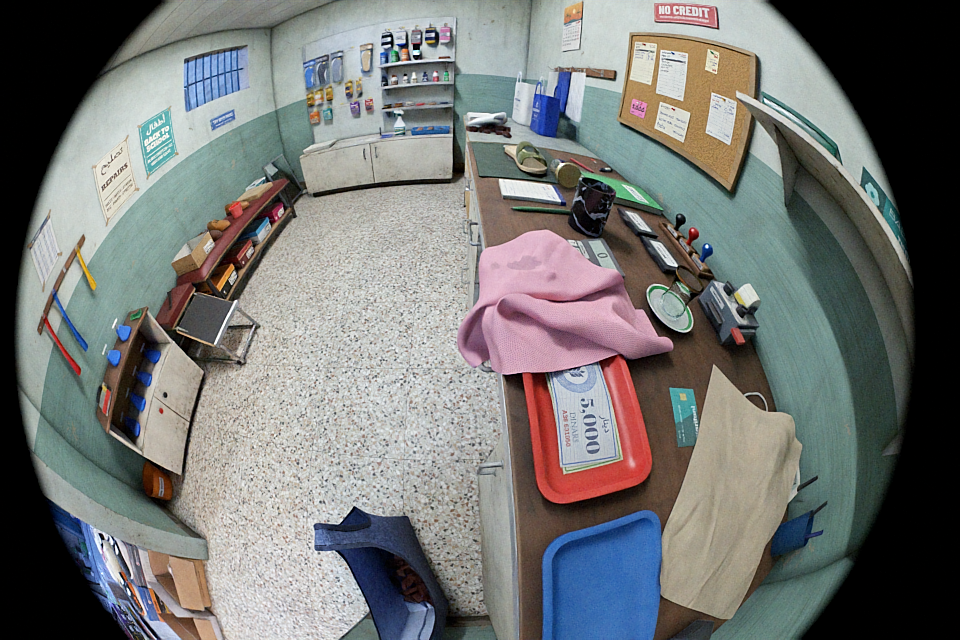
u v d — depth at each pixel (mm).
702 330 357
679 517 188
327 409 1047
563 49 850
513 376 303
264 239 1652
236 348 1194
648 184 682
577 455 242
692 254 478
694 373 306
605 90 709
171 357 748
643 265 449
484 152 785
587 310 334
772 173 168
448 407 1087
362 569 488
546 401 281
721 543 142
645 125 565
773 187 184
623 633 103
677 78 295
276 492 796
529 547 194
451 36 1253
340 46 1144
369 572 520
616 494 220
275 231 1756
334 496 834
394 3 813
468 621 530
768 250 265
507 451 260
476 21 1105
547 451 245
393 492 871
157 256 752
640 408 278
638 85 487
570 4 473
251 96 1068
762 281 303
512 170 678
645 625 97
